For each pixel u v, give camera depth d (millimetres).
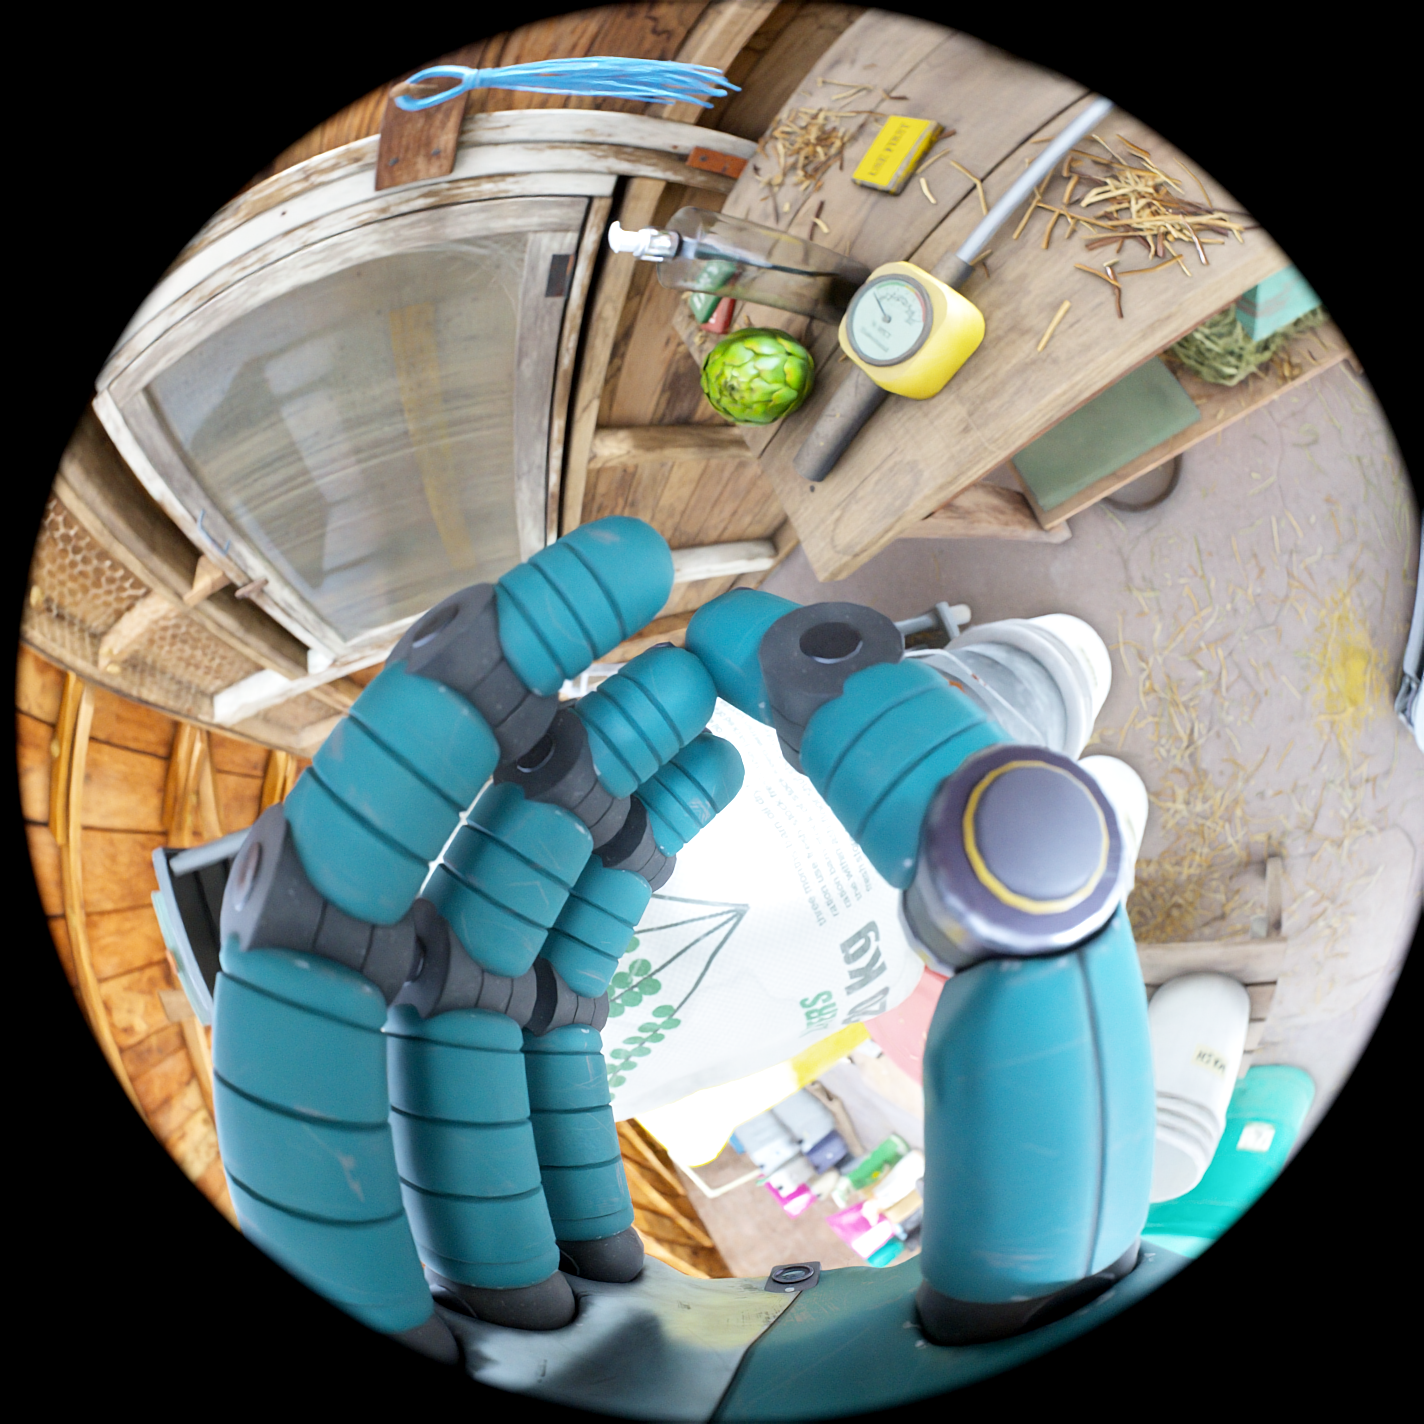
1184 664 503
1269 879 273
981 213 95
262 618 573
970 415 200
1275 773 311
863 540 327
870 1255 1310
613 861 105
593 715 91
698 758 124
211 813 559
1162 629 534
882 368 201
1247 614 339
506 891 68
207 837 529
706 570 1453
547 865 75
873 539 320
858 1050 2218
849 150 109
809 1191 2448
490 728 63
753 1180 3390
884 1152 1897
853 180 129
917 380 194
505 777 83
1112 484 416
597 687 102
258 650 577
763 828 269
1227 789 429
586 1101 66
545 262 268
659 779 122
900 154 84
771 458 387
